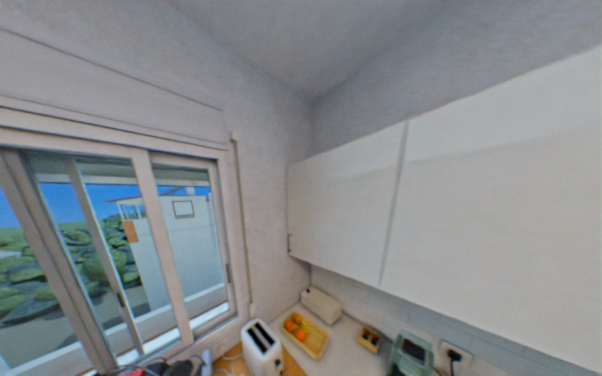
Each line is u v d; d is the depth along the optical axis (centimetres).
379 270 57.8
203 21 51.6
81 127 39.4
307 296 114.9
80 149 40.8
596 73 24.5
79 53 37.1
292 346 86.5
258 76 70.4
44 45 33.9
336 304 104.0
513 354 52.6
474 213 37.0
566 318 30.1
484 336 57.2
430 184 42.3
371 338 87.8
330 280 114.8
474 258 38.3
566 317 30.1
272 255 97.1
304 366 75.5
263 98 74.0
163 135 50.3
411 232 47.8
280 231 98.4
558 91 27.0
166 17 46.8
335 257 73.6
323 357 79.3
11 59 31.7
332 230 72.1
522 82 29.4
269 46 61.3
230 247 75.0
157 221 54.7
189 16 50.1
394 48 63.4
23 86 33.1
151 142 49.0
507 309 35.7
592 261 27.3
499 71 45.6
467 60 49.8
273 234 94.5
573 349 30.1
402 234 49.8
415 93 60.8
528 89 29.1
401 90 64.0
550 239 30.0
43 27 33.5
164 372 46.1
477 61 48.3
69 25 36.0
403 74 62.6
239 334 89.3
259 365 63.9
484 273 37.5
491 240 35.7
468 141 35.8
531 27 40.8
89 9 37.5
